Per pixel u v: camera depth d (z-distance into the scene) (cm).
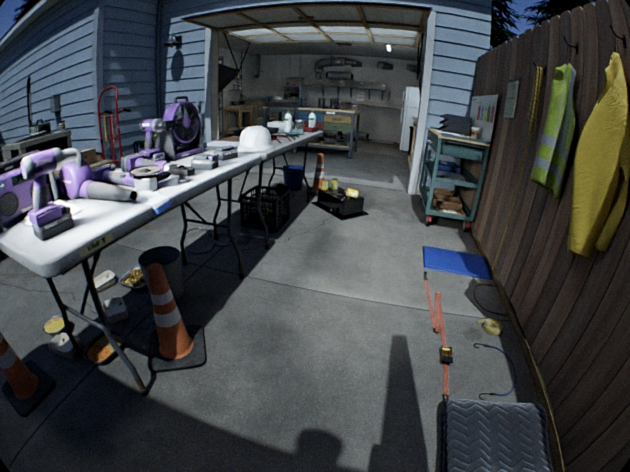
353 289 178.3
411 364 125.4
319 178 335.7
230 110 764.6
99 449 72.5
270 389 111.1
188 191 104.9
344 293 174.3
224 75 401.4
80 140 327.8
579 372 80.4
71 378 96.8
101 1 237.9
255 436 91.2
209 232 238.4
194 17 275.7
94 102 293.9
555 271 116.9
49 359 101.8
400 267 203.8
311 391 111.5
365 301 168.0
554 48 115.6
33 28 271.9
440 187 353.7
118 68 309.6
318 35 393.9
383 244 235.0
